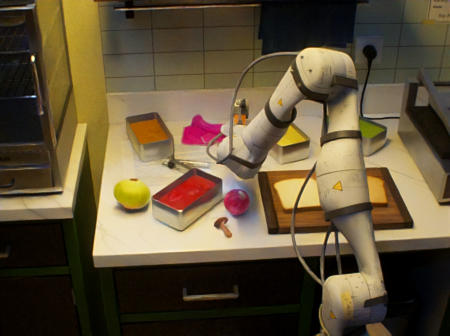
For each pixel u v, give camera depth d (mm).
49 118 1581
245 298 1681
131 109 2028
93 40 1915
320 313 1224
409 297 1876
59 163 1683
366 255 1152
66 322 1956
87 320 1958
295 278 1657
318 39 1886
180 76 1999
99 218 1645
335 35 1895
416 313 2050
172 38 1929
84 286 1885
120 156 1890
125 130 2017
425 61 2031
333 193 1162
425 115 1823
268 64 1999
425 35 1982
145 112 2038
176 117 2056
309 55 1195
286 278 1654
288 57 1991
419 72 1839
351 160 1168
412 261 2074
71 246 1798
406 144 1891
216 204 1692
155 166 1843
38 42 1477
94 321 2047
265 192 1700
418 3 1923
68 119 1855
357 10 1923
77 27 1889
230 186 1760
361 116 1958
